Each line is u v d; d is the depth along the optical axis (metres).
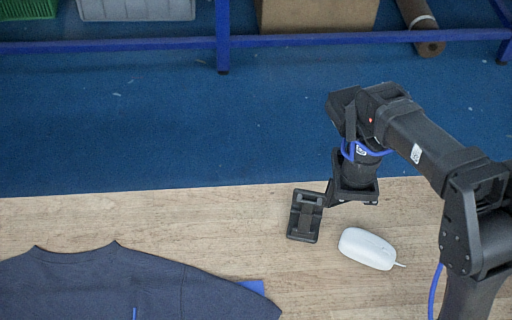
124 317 0.939
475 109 2.485
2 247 1.032
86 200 1.108
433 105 2.492
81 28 2.752
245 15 2.874
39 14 2.769
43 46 2.349
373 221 1.102
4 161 2.189
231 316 0.950
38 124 2.324
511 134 2.393
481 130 2.402
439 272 0.677
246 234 1.071
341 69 2.627
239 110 2.424
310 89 2.529
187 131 2.331
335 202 0.972
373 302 0.989
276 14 2.658
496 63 2.700
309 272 1.023
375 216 1.110
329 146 2.307
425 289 1.009
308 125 2.381
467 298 0.658
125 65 2.586
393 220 1.105
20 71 2.532
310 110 2.441
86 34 2.723
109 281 0.988
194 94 2.478
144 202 1.110
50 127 2.316
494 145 2.347
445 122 2.425
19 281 0.982
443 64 2.680
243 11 2.896
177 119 2.374
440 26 2.878
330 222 1.096
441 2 3.020
